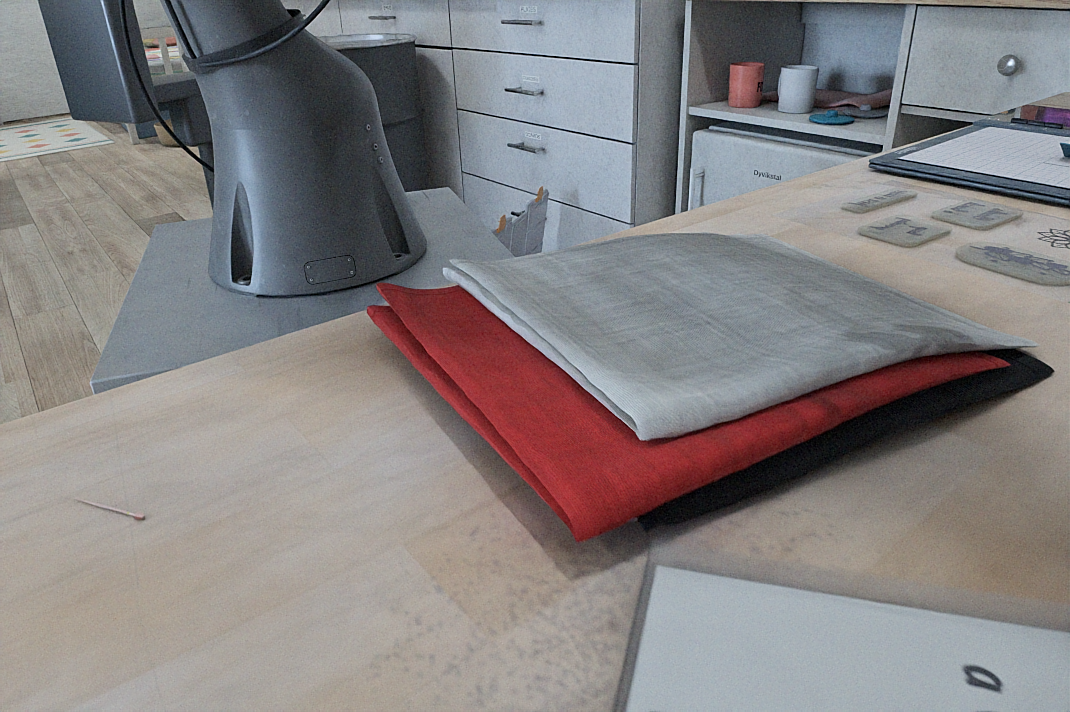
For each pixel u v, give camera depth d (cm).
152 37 461.0
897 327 25.4
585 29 177.2
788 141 162.6
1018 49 116.6
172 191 359.0
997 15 117.4
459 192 248.2
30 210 339.6
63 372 191.0
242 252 73.5
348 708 14.8
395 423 24.4
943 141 55.9
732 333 25.7
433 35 230.8
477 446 23.1
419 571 18.3
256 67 65.0
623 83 172.9
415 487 21.3
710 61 174.8
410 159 230.1
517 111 208.8
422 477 21.7
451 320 28.1
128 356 61.6
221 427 24.6
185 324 67.0
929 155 51.5
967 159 50.3
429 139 253.1
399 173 227.9
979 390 23.9
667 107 179.9
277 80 65.9
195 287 75.2
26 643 16.5
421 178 237.8
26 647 16.4
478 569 18.3
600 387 21.8
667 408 20.3
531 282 30.5
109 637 16.6
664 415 20.1
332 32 287.2
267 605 17.4
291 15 72.6
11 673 15.8
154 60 477.2
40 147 482.4
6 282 253.8
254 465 22.6
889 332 24.6
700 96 176.8
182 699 15.1
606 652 15.9
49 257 276.3
